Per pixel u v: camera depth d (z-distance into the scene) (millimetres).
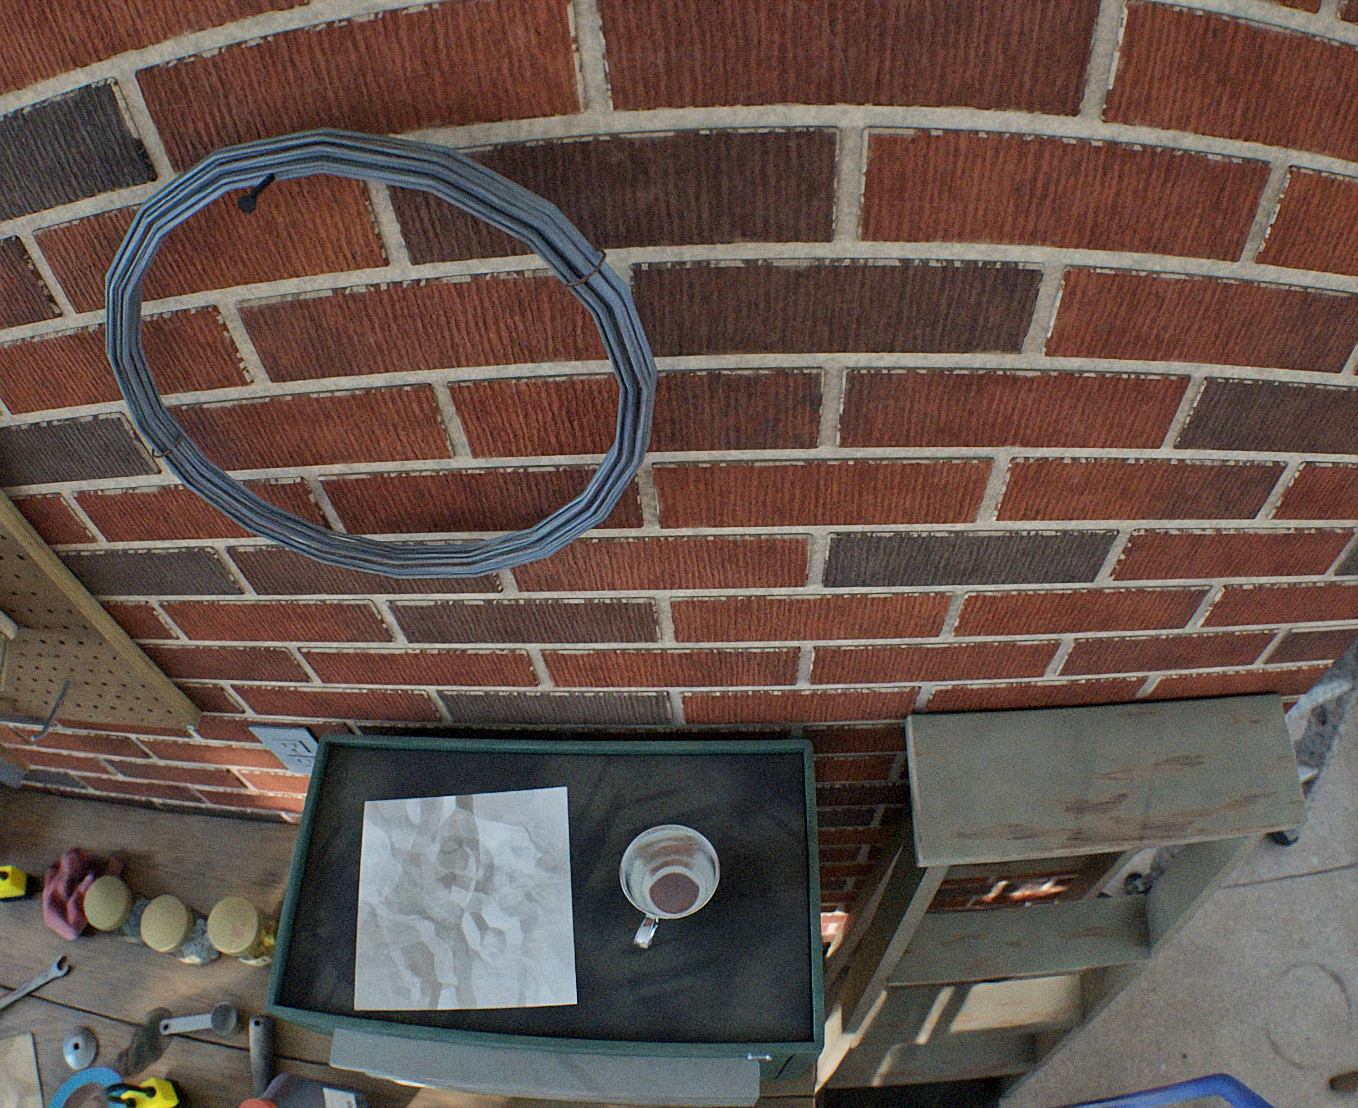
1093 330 420
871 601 624
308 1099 724
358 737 785
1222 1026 1525
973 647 671
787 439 496
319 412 486
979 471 510
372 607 650
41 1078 848
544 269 411
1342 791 1808
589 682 729
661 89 333
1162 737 718
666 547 580
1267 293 387
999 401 464
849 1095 1551
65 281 401
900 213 375
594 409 482
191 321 430
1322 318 394
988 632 653
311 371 461
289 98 330
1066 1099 1492
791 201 374
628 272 413
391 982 653
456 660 707
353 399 478
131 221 375
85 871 1005
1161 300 400
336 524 575
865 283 408
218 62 312
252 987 941
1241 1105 634
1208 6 277
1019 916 957
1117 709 736
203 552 599
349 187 369
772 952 655
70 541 594
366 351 450
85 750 945
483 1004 641
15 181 347
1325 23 269
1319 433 463
